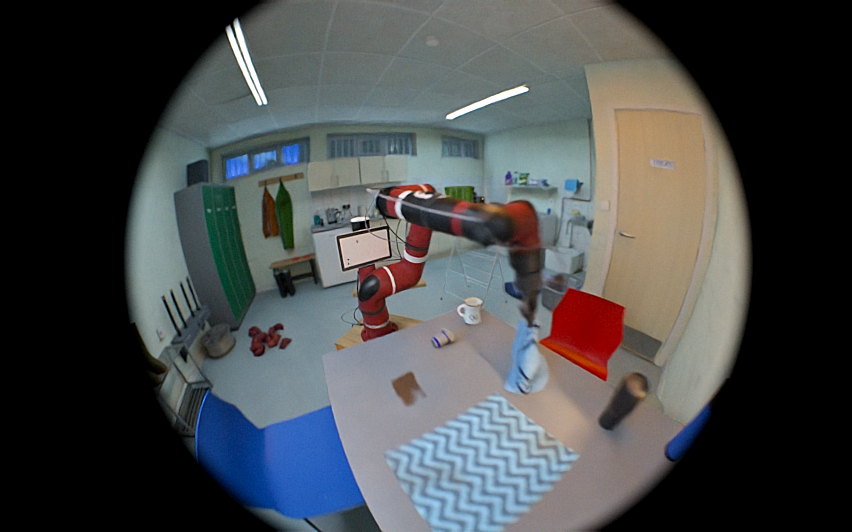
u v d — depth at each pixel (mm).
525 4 532
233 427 351
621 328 734
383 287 882
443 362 689
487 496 252
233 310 1739
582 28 582
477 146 4414
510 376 592
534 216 466
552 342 1039
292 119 2016
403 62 1323
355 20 672
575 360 905
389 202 613
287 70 974
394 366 673
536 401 490
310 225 3047
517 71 1431
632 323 1285
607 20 395
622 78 812
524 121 3033
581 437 338
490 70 1480
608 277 1471
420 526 189
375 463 339
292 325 2003
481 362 676
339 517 415
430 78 1679
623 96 891
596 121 1195
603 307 836
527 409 471
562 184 3078
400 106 2420
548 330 1823
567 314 995
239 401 925
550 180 3257
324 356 698
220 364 1200
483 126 3558
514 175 3743
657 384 863
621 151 1111
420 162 3765
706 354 352
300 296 2670
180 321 960
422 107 2532
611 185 1283
